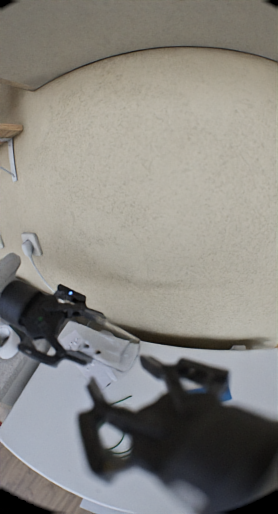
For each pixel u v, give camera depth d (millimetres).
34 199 351
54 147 271
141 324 483
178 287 367
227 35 68
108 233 343
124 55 147
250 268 293
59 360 153
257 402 197
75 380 297
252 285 311
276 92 117
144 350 390
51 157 284
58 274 470
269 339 389
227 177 227
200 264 322
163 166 248
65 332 435
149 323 469
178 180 254
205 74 144
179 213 282
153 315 443
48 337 165
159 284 377
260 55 82
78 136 250
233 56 106
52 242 406
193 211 273
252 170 207
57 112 228
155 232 314
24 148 284
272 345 403
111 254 369
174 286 368
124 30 85
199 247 304
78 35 81
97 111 218
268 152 181
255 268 290
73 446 141
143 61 151
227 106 165
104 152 258
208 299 363
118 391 282
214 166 225
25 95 207
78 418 68
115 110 213
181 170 244
